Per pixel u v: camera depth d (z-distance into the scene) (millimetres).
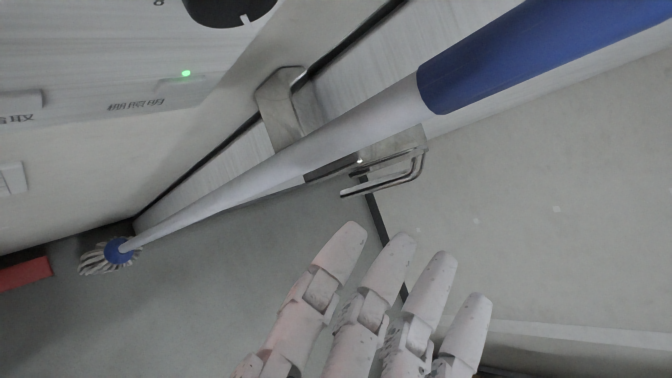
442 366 133
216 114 428
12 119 171
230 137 563
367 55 315
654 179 1041
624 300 1180
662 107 988
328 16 283
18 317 1051
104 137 372
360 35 340
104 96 182
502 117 1299
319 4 259
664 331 1125
